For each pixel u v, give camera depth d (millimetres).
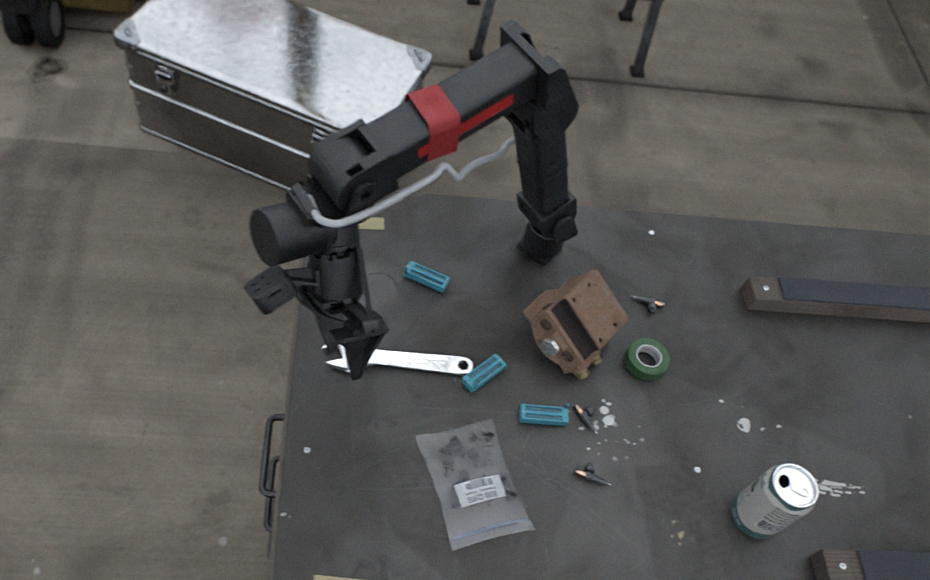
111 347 2124
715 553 1041
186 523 1903
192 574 1844
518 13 3079
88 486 1922
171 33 2275
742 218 2648
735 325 1241
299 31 2345
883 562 1023
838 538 1073
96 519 1883
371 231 1253
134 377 2086
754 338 1232
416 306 1189
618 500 1064
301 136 2265
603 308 1136
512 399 1125
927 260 1363
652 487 1080
